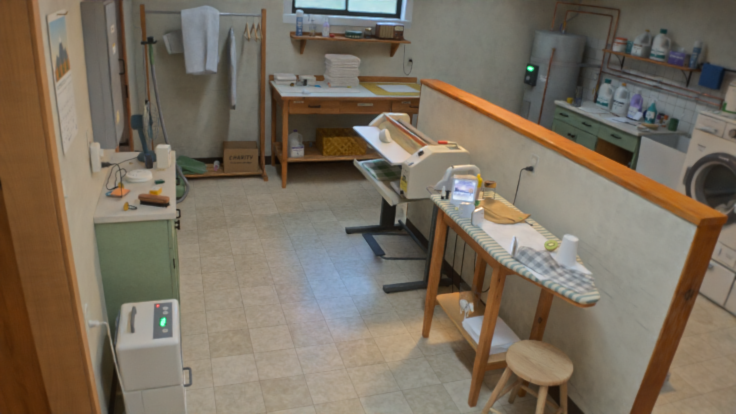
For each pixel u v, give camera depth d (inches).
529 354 94.92
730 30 169.85
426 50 230.04
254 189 202.82
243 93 214.29
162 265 99.80
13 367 79.18
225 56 206.49
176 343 87.40
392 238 173.51
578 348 102.07
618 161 209.46
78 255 77.95
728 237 143.20
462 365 118.24
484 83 244.67
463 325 112.73
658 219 82.52
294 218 181.91
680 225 78.62
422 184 130.53
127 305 95.12
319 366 114.63
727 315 144.06
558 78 226.77
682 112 190.55
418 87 222.17
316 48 215.80
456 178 108.74
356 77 214.37
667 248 81.14
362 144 213.52
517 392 105.74
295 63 215.71
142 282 99.93
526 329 118.28
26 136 61.04
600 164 94.90
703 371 120.89
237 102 215.00
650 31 201.36
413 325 130.83
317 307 134.89
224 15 191.14
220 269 148.03
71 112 77.10
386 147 142.54
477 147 134.03
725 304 145.93
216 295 136.24
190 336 120.34
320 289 142.65
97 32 90.16
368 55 223.37
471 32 232.82
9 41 56.65
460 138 142.00
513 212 109.50
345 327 128.11
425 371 115.59
